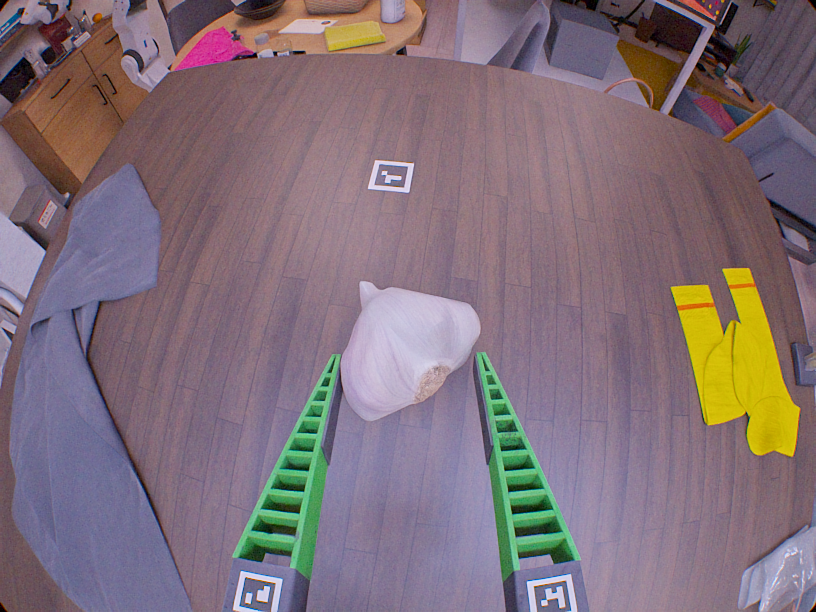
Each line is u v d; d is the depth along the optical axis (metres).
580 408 0.297
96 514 0.239
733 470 0.261
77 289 0.321
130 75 1.118
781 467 0.253
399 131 0.427
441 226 0.369
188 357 0.312
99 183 0.413
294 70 0.496
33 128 0.893
